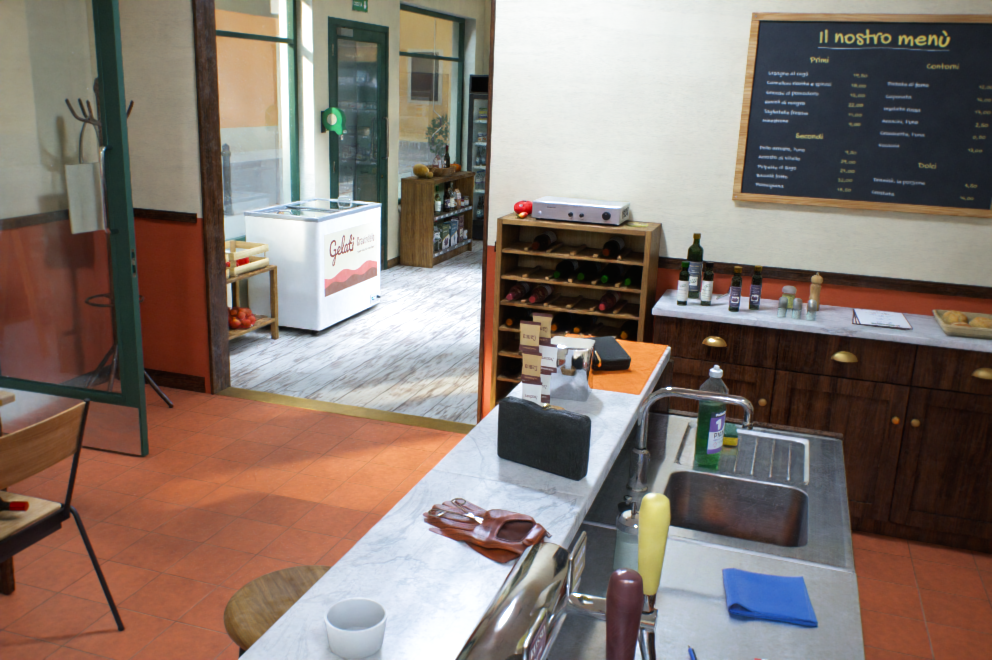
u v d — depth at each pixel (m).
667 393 2.134
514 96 4.433
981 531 3.807
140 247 5.343
